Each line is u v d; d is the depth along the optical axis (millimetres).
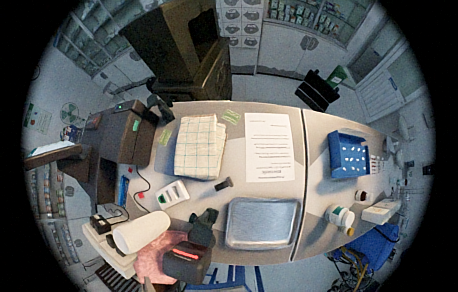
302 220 248
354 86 1364
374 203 194
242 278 267
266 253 230
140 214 282
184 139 291
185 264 120
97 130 274
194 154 281
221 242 251
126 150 219
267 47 975
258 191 280
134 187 307
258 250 236
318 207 248
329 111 1271
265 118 325
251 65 1275
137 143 259
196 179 296
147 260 125
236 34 831
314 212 246
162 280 102
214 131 295
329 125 303
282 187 277
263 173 289
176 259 125
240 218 265
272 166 292
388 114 645
